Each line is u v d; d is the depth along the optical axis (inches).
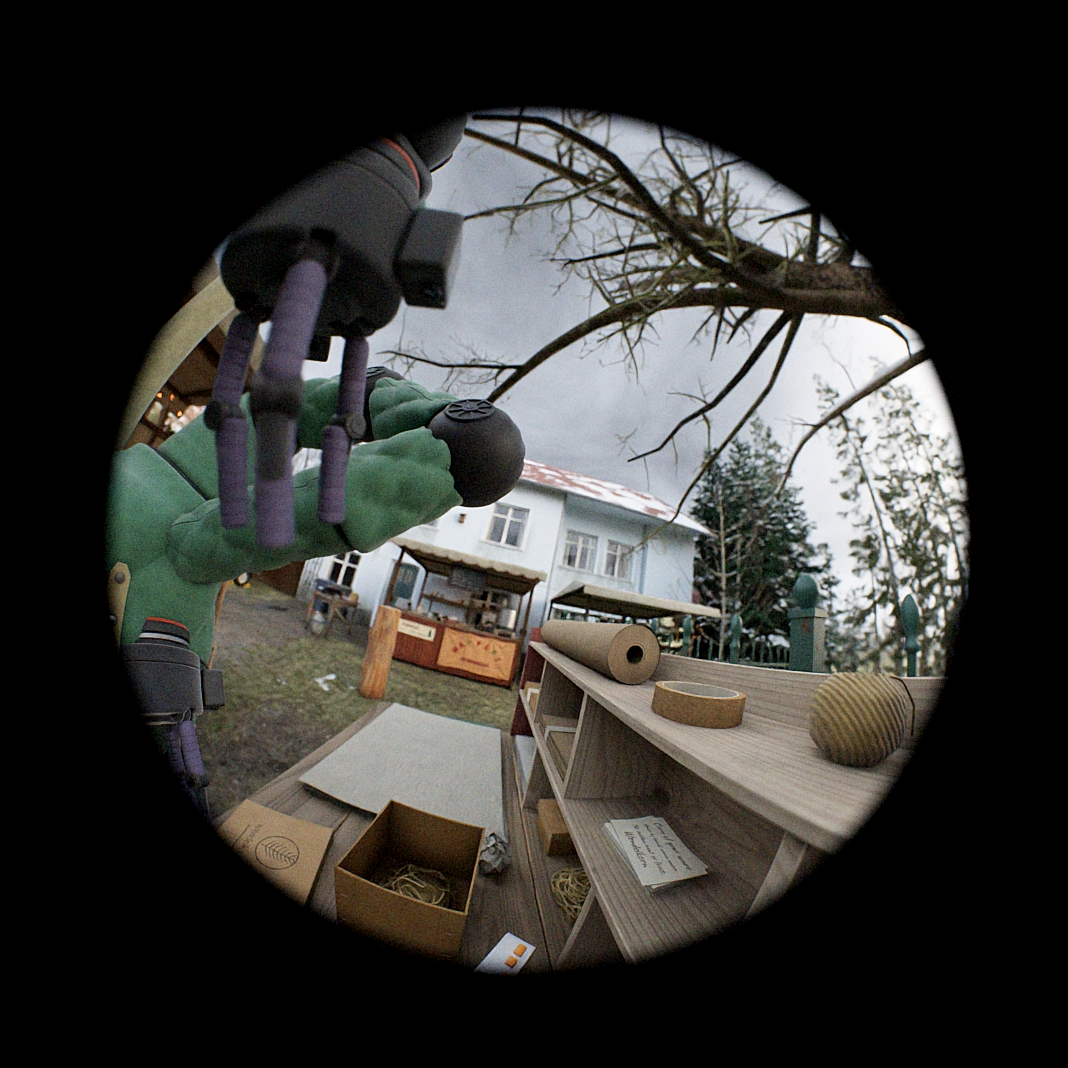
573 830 7.61
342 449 4.03
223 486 2.58
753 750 4.29
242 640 77.45
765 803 2.37
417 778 15.31
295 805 8.00
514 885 7.76
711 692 8.64
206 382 36.40
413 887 5.65
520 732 29.69
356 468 6.09
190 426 5.47
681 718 6.78
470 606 253.27
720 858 5.01
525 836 12.16
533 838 11.99
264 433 2.01
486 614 251.40
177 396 34.78
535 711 20.84
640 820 7.80
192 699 3.51
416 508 7.32
